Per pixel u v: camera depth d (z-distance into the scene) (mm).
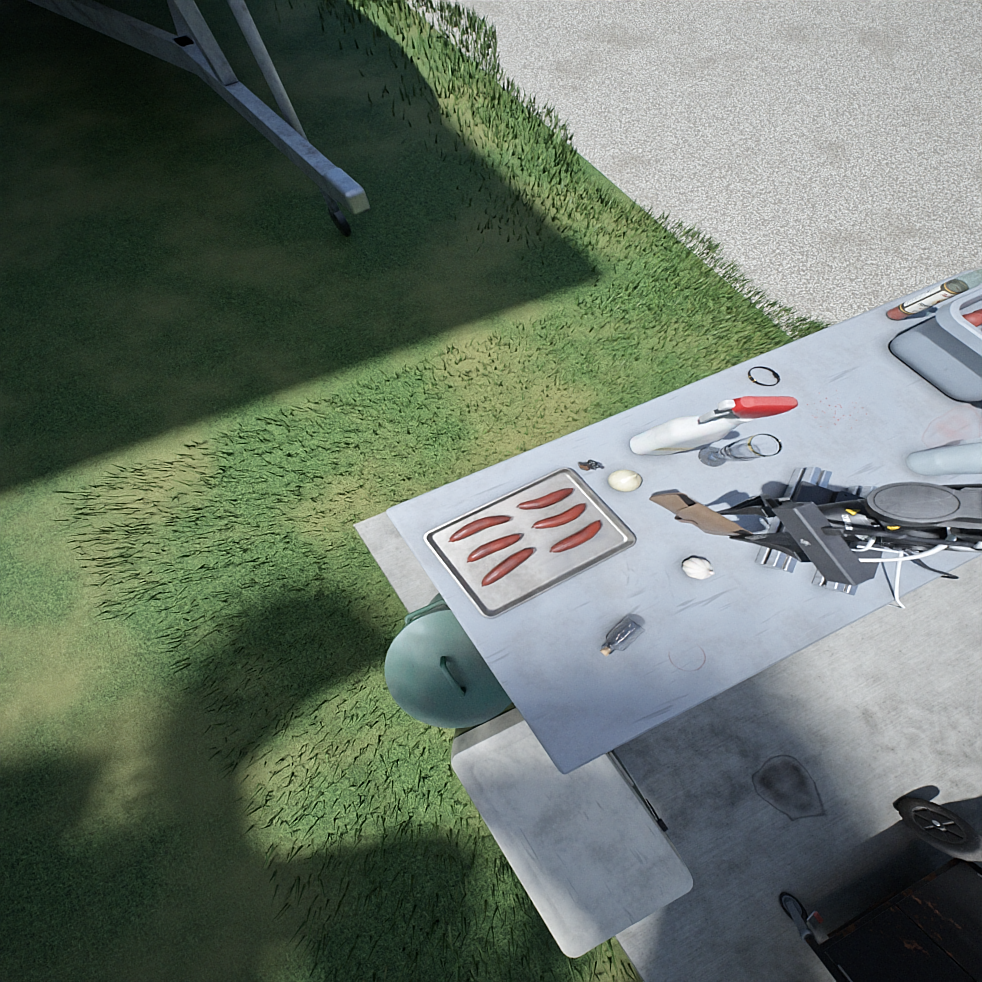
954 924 851
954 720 1160
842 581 317
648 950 1005
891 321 736
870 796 1104
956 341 616
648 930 1016
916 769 1123
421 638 828
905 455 655
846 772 1121
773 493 635
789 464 650
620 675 555
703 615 579
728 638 569
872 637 1230
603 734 533
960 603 1260
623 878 747
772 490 637
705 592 589
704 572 557
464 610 581
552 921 725
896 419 675
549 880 747
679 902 1034
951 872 931
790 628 573
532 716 539
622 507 629
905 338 680
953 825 1000
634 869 752
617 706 543
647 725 536
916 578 594
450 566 594
